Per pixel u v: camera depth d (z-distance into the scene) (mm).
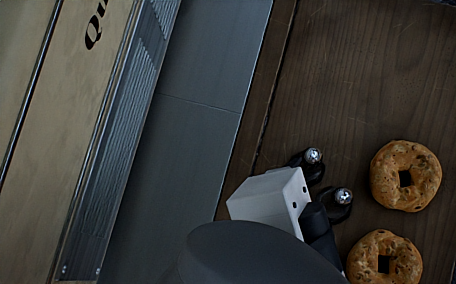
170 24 844
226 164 923
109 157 719
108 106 685
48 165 558
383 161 879
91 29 577
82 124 620
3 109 451
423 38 936
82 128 623
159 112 944
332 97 929
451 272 875
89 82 608
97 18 584
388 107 921
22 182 512
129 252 910
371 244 862
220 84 945
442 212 890
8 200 494
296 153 918
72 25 530
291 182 640
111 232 847
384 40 939
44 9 470
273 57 946
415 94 922
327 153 915
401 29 940
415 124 914
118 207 850
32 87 476
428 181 871
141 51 737
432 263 879
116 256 911
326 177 909
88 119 634
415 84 924
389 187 872
